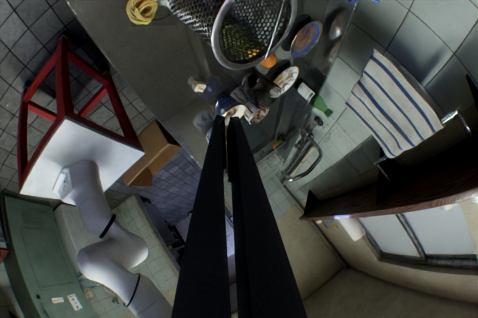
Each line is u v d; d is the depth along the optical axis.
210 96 0.536
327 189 1.360
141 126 1.651
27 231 0.938
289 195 2.315
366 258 1.356
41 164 0.441
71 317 0.799
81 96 1.025
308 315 1.552
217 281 0.058
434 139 0.419
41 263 0.899
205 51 0.393
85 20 0.191
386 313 0.842
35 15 0.449
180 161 2.663
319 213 1.207
